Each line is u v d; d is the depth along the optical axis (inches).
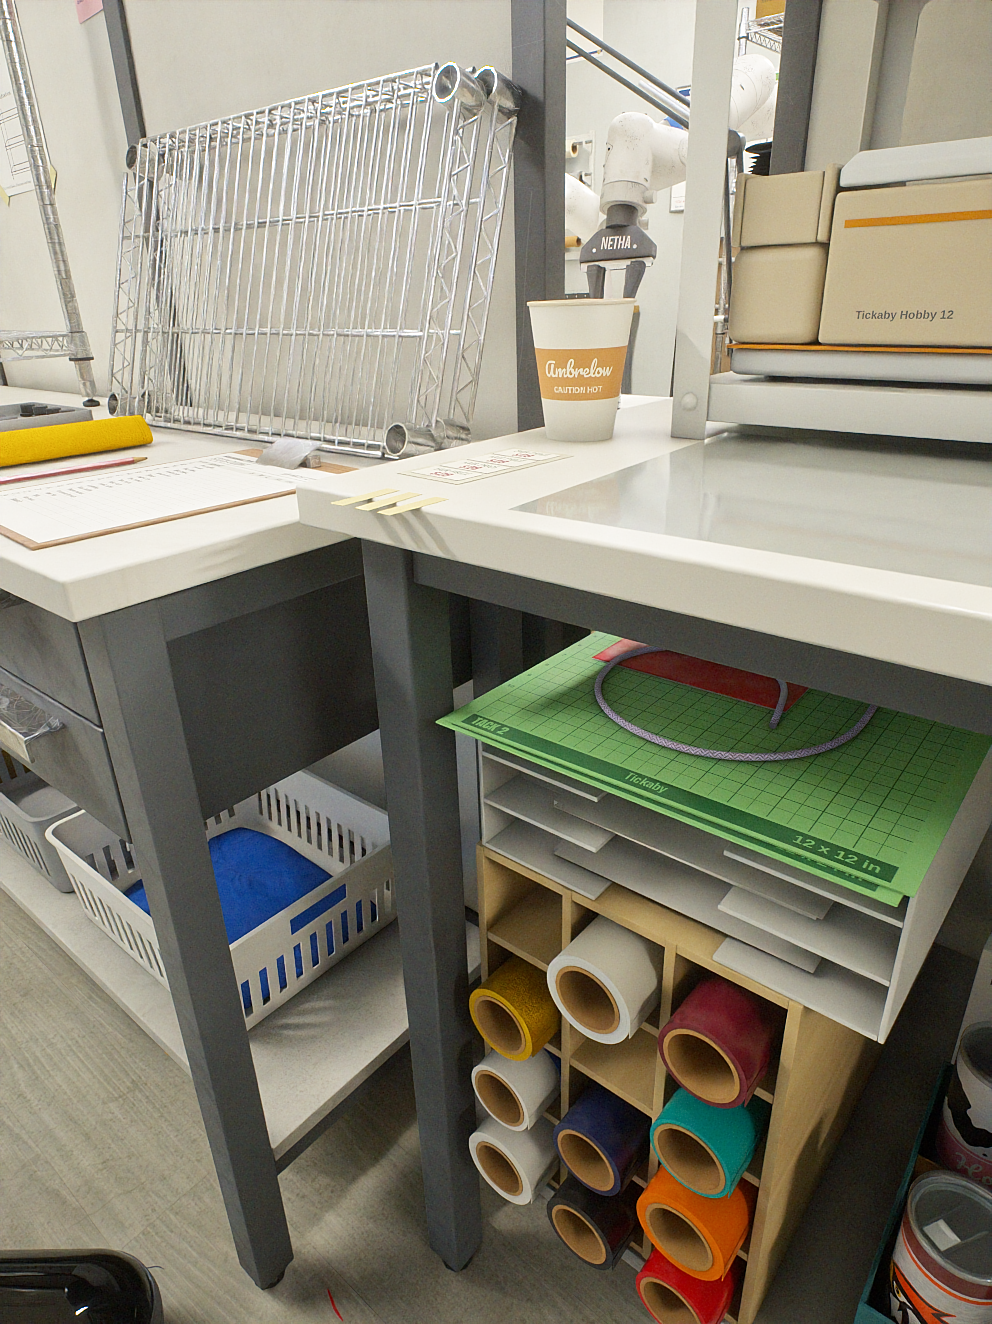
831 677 16.27
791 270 24.40
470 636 38.76
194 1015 29.26
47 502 28.28
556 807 26.29
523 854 27.47
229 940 43.49
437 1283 36.70
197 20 41.39
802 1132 26.35
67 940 45.90
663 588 16.33
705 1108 24.25
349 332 33.19
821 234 23.57
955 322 22.17
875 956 20.50
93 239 54.18
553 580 18.09
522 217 32.91
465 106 29.95
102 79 47.93
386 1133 43.30
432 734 25.72
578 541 17.31
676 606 16.28
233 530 24.68
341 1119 44.11
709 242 25.04
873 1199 31.74
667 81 165.40
